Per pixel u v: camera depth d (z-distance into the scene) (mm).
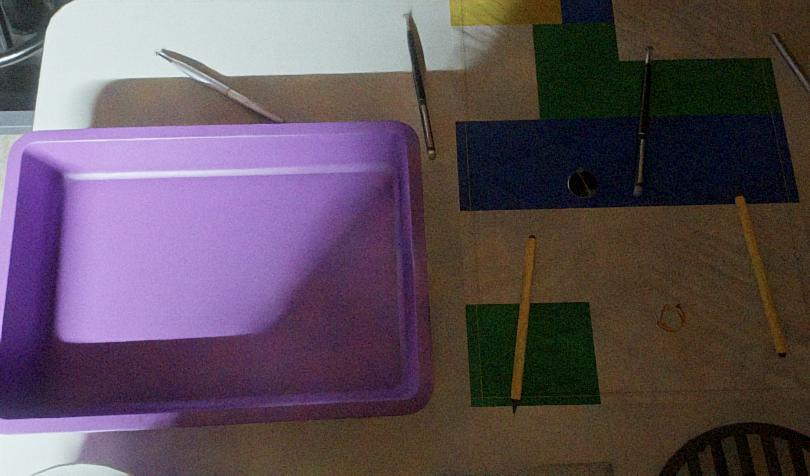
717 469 527
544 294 580
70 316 565
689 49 649
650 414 554
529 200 604
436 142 619
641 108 624
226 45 643
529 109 629
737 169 615
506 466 541
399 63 641
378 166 606
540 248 591
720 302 580
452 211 600
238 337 563
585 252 591
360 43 646
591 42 650
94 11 650
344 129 561
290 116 624
